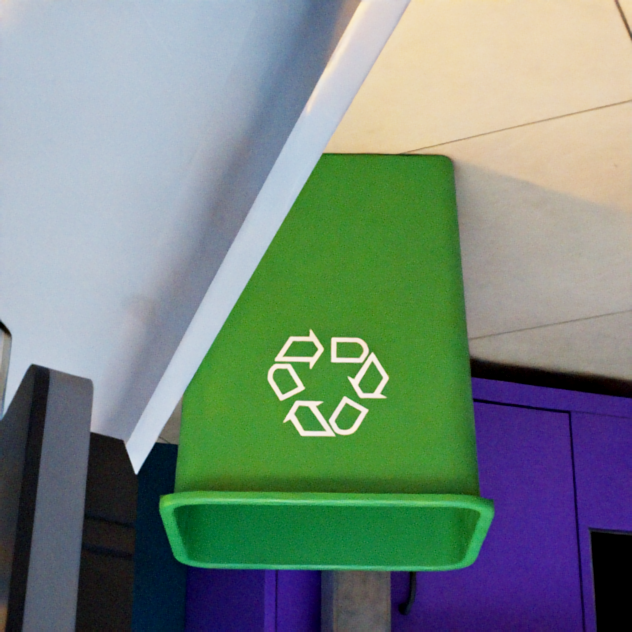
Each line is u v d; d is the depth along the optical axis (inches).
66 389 5.73
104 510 5.62
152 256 11.01
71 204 10.29
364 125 69.87
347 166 71.65
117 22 8.30
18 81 8.86
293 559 72.37
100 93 8.98
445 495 62.32
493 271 84.12
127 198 10.20
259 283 68.27
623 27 62.22
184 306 10.56
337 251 69.17
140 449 12.56
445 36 63.11
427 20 62.06
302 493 62.35
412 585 84.24
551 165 73.04
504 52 64.13
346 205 70.49
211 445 64.09
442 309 67.61
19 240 10.80
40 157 9.69
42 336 12.43
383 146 71.62
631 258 82.34
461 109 68.45
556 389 95.45
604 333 92.00
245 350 66.48
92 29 8.36
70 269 11.24
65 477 5.44
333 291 68.07
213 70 8.74
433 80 66.26
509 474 91.50
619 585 104.25
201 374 65.93
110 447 5.85
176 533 66.96
